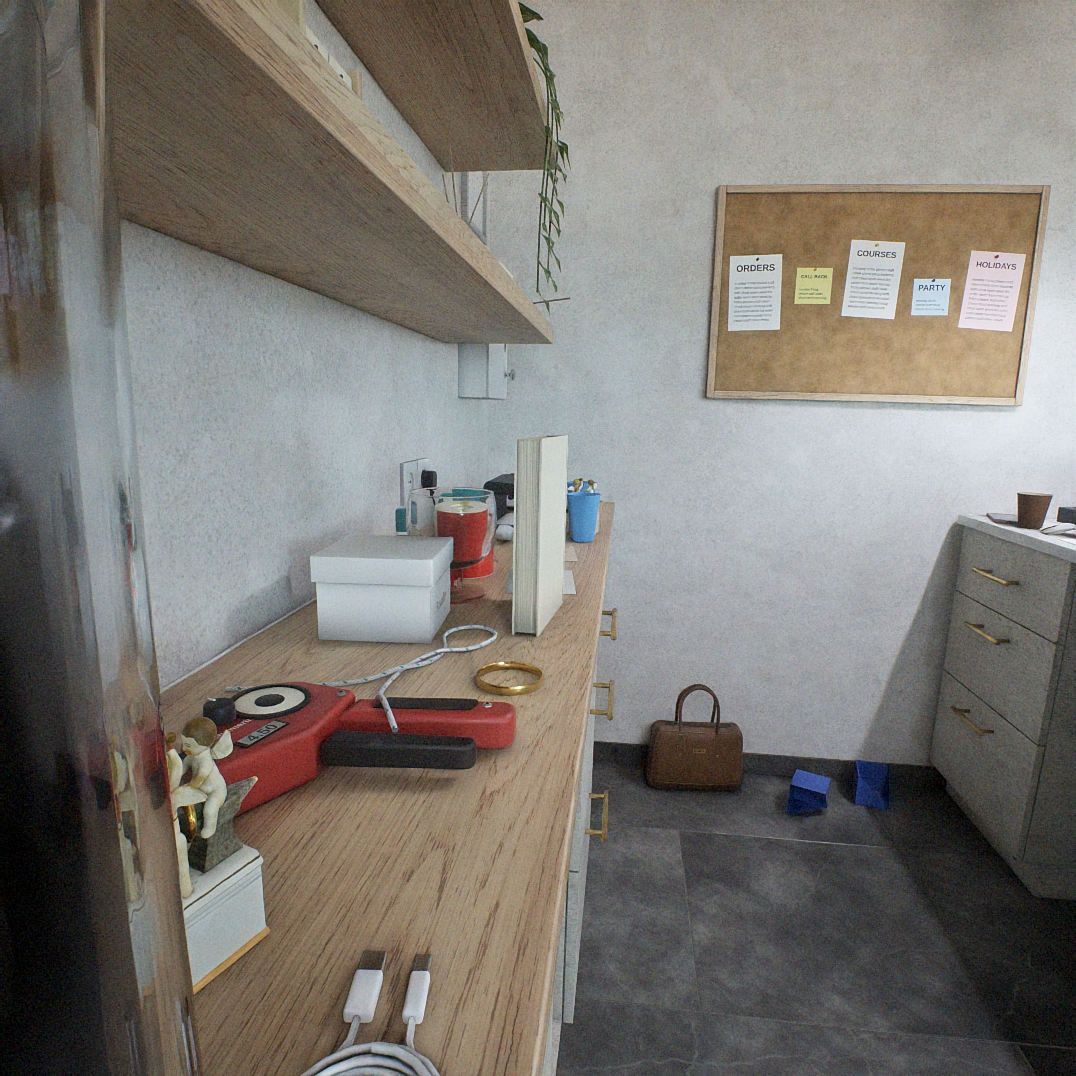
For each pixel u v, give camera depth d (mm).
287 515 864
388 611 754
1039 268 1795
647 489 2072
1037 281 1801
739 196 1870
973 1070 1168
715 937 1486
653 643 2160
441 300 954
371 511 1155
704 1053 1205
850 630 2069
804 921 1536
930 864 1739
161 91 326
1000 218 1792
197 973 296
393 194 485
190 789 276
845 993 1337
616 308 1985
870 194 1825
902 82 1775
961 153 1788
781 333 1923
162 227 580
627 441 2053
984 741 1774
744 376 1959
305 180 457
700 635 2135
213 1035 275
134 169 436
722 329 1943
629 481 2075
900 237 1835
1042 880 1604
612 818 1929
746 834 1863
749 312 1924
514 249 1992
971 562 1892
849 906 1585
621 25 1841
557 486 847
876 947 1458
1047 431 1889
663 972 1388
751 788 2098
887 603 2039
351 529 1073
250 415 767
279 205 515
